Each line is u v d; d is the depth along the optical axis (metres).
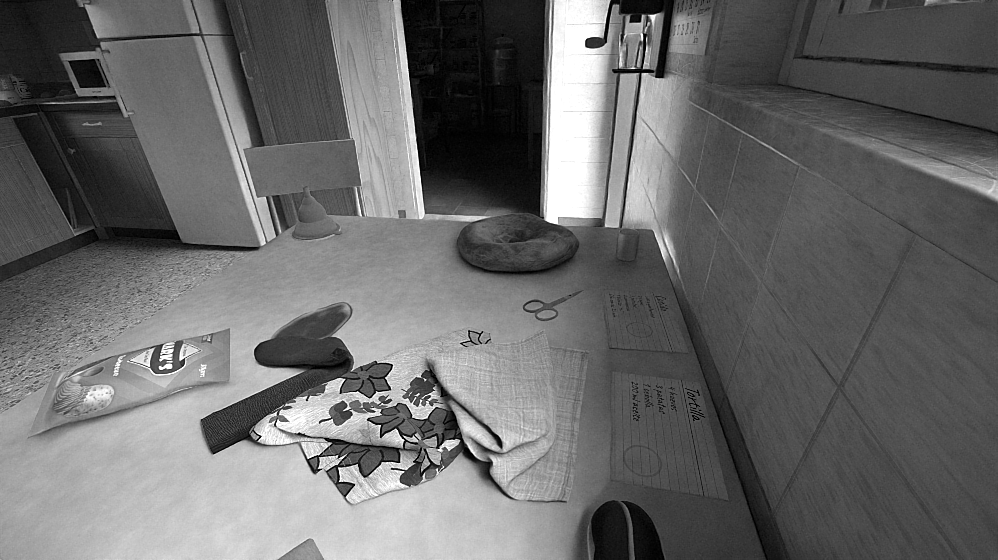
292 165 1.510
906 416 0.224
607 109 2.479
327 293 0.686
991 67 0.294
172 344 0.500
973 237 0.174
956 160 0.217
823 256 0.311
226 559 0.327
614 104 2.357
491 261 0.709
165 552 0.332
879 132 0.285
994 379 0.178
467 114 6.051
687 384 0.484
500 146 5.255
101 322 2.000
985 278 0.185
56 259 2.646
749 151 0.461
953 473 0.193
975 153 0.230
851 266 0.279
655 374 0.502
